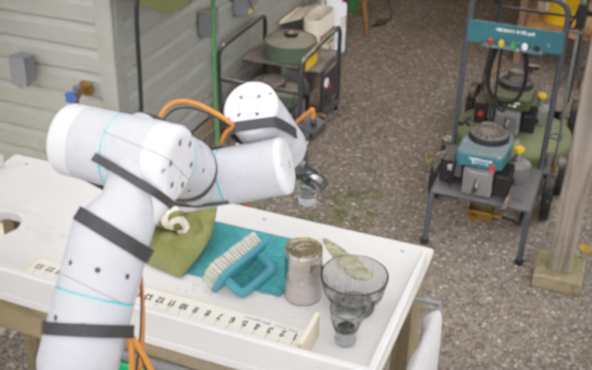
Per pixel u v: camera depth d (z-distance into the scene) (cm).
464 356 286.7
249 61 428.3
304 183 172.6
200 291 168.0
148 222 109.0
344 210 365.4
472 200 333.4
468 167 330.1
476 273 327.7
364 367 141.3
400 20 575.0
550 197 349.5
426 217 340.9
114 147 109.3
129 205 107.6
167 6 309.9
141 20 341.2
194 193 138.4
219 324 158.1
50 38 334.5
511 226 356.9
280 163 144.6
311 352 144.3
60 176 205.8
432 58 517.1
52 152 112.5
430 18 579.8
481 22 341.5
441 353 287.8
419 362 160.6
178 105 387.4
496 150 329.3
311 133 167.7
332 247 181.3
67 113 113.1
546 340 294.3
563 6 328.4
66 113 113.1
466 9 597.8
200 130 416.6
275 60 424.3
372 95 468.6
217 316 160.1
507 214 365.1
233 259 166.8
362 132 429.5
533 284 320.0
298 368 145.8
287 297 165.3
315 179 169.1
